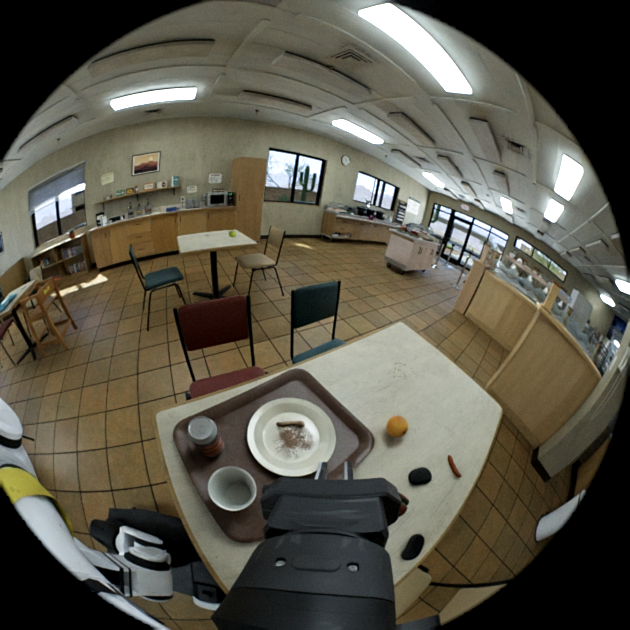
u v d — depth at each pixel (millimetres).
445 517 274
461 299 3049
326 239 5762
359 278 3504
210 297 2360
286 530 87
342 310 2521
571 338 584
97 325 1662
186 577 283
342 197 5282
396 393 644
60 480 388
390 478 402
